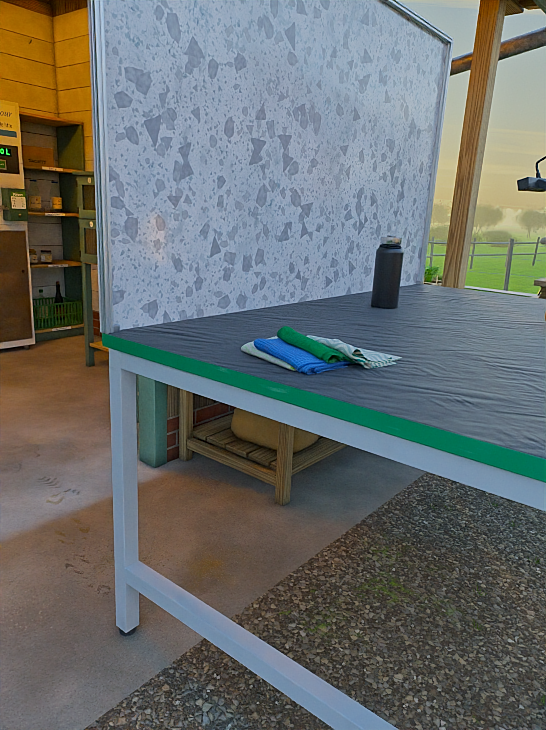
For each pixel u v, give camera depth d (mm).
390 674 1447
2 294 4063
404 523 2157
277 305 1817
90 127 4425
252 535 2017
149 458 2503
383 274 1838
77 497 2214
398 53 2069
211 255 1539
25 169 4502
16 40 4306
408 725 1307
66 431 2836
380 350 1282
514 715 1350
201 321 1501
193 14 1331
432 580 1828
